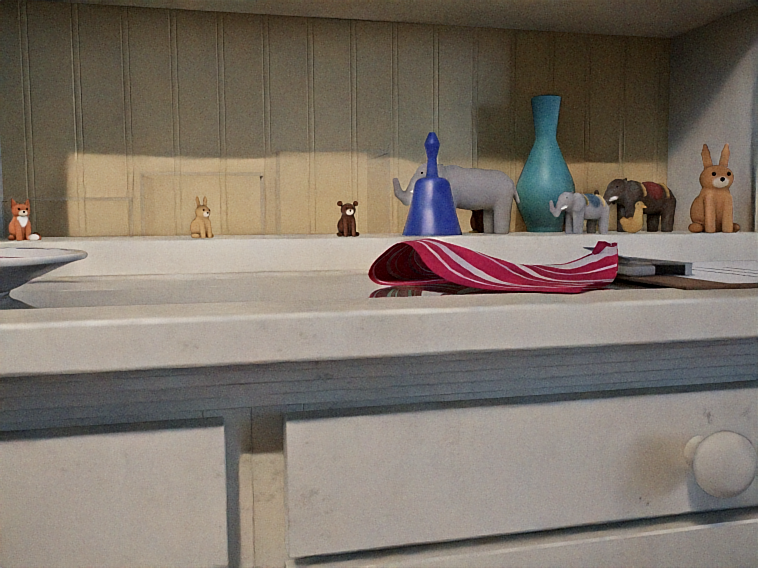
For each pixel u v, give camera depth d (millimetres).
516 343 375
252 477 410
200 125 797
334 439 398
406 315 360
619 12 806
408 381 409
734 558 467
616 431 439
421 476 412
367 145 842
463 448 416
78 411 377
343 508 402
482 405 419
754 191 788
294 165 825
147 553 379
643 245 710
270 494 412
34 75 754
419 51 848
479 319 369
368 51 834
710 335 402
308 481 396
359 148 841
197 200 659
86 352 326
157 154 789
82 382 360
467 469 418
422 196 676
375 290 468
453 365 405
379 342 358
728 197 744
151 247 602
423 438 410
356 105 836
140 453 374
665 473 449
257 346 344
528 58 880
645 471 446
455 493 417
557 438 430
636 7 787
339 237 652
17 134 755
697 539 459
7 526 362
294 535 397
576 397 437
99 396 371
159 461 377
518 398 435
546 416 427
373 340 357
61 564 369
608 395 441
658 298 400
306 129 824
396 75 844
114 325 328
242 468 407
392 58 842
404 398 427
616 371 440
